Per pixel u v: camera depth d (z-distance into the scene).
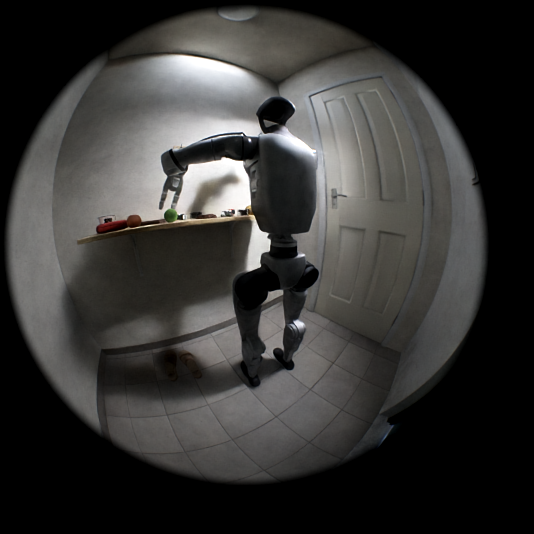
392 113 0.246
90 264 0.452
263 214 0.365
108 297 0.529
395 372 0.257
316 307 1.107
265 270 0.428
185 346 0.801
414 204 0.374
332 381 0.449
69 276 0.350
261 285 0.395
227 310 1.023
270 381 0.549
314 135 0.809
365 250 0.715
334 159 0.764
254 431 0.235
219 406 0.385
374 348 0.543
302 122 0.856
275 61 0.497
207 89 0.573
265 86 0.795
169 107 0.503
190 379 0.539
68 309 0.285
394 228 0.522
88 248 0.438
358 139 0.559
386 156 0.445
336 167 0.772
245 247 1.011
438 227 0.242
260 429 0.245
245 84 0.696
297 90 0.728
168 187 0.494
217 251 0.897
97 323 0.465
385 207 0.552
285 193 0.333
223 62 0.502
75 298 0.371
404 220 0.454
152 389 0.389
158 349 0.718
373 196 0.607
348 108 0.496
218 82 0.585
